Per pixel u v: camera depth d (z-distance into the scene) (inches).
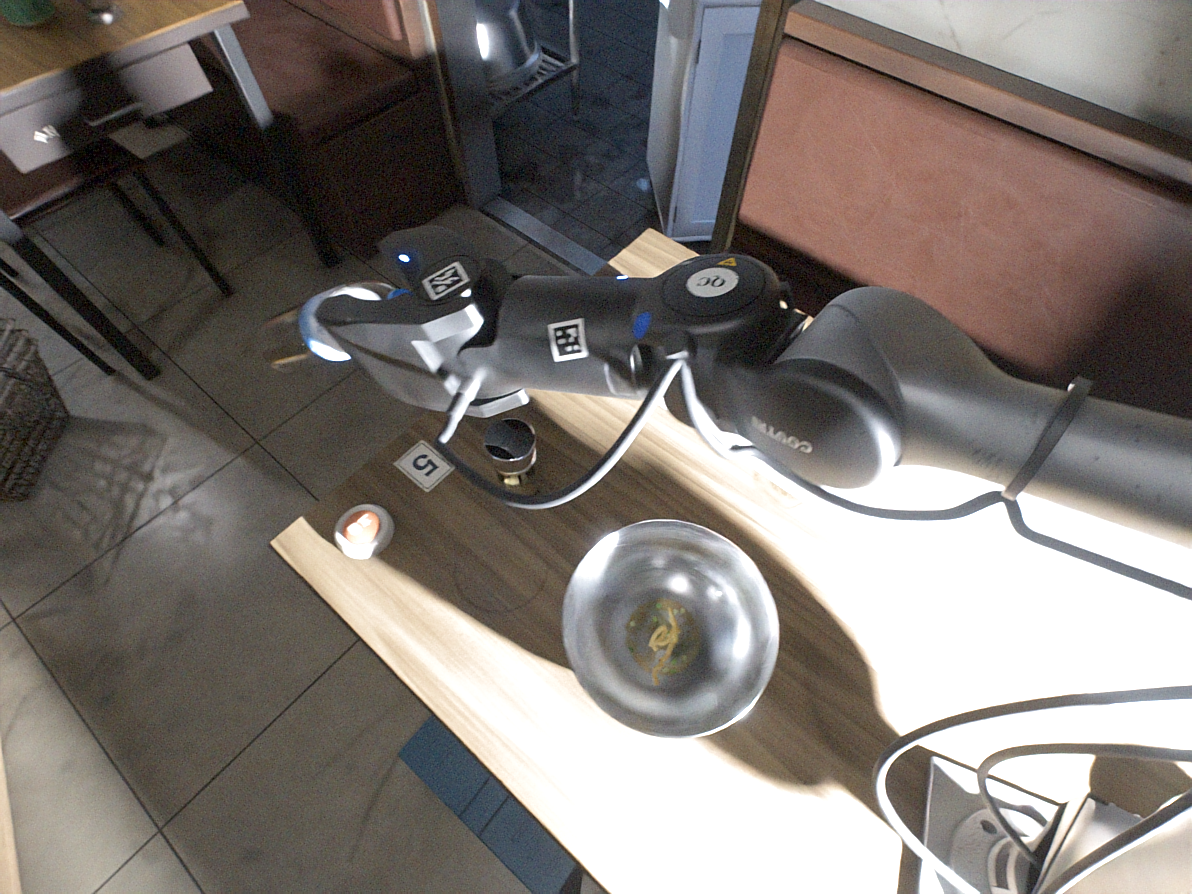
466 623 24.83
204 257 67.32
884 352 9.30
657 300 11.32
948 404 8.89
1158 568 26.58
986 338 41.68
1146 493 7.57
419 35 64.23
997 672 24.24
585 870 20.72
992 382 8.86
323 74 65.10
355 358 15.21
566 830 21.21
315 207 75.06
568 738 22.70
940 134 35.30
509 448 23.94
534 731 22.81
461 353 13.34
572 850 20.91
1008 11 32.61
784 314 11.24
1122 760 22.70
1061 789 22.17
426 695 23.39
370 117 65.61
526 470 24.85
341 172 66.11
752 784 22.04
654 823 21.37
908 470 28.88
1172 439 7.52
